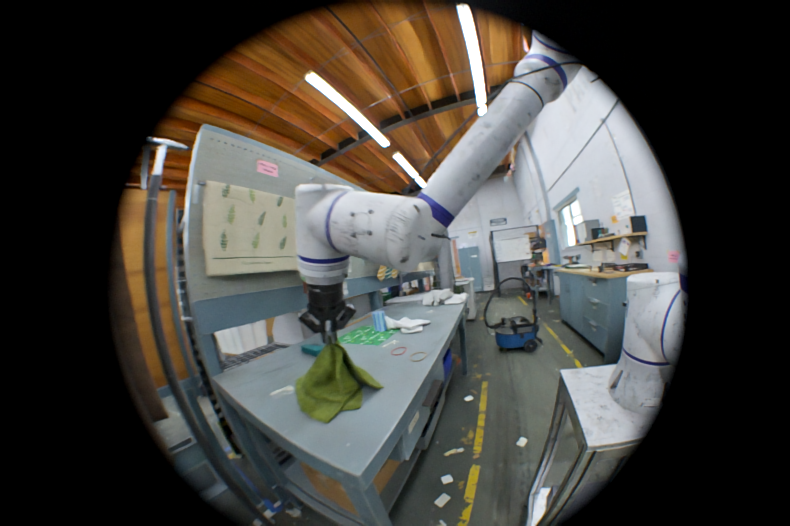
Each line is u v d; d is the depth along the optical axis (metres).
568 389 0.366
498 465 0.775
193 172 0.495
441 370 0.696
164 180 2.659
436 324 1.003
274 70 1.679
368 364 0.633
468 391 1.595
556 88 0.199
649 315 0.193
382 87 2.447
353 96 2.702
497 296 5.916
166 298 0.475
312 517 0.545
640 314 0.221
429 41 1.646
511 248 5.288
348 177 6.064
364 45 1.657
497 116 0.250
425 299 1.693
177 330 0.491
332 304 0.368
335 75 2.158
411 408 0.405
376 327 1.015
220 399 0.549
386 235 0.220
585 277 1.696
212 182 0.521
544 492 0.435
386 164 5.210
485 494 0.617
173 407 1.212
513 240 5.233
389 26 1.354
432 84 2.610
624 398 0.225
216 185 0.535
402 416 0.361
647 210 0.925
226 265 0.597
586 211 2.162
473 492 0.648
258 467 0.578
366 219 0.229
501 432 1.023
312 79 1.796
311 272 0.316
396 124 3.445
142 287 0.383
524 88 0.215
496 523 0.438
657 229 0.844
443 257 1.990
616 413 0.219
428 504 0.630
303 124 3.100
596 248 2.080
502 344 2.180
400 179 6.823
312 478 0.537
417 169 5.929
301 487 0.581
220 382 0.505
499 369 1.838
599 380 0.340
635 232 1.061
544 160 3.194
